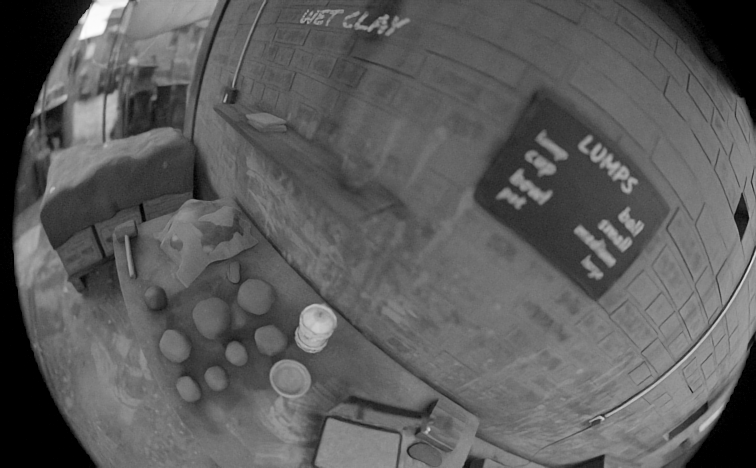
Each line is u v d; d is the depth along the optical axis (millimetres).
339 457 381
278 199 864
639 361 341
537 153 397
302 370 596
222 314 543
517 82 375
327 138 661
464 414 677
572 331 459
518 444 654
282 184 827
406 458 480
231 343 519
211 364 467
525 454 656
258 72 733
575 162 360
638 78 212
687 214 220
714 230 152
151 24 728
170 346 383
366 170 481
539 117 370
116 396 342
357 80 550
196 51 4287
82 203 442
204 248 649
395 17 433
